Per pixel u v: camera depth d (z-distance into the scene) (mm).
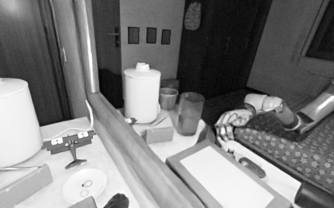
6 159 463
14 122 447
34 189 416
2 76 1628
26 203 399
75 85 965
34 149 517
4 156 458
